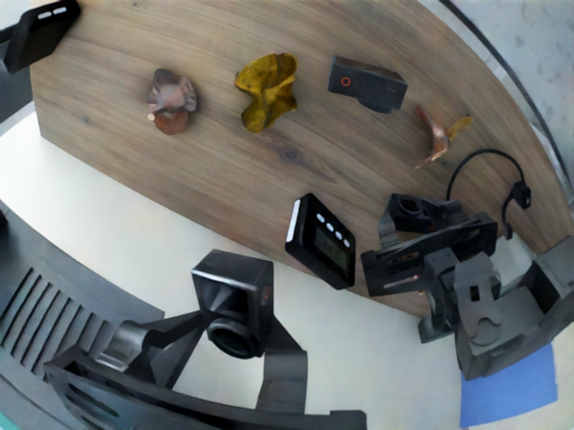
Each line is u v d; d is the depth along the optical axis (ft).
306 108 0.869
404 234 1.159
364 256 0.759
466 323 0.359
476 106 0.645
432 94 0.688
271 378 0.295
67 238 1.107
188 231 1.473
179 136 1.094
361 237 1.250
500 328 0.298
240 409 0.243
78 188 1.307
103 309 0.492
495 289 0.412
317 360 1.258
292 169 1.073
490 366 0.295
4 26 1.978
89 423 0.241
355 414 0.219
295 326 1.354
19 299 0.388
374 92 0.631
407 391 1.270
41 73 0.967
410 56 0.631
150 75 0.903
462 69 0.585
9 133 1.235
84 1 0.669
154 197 1.452
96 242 1.180
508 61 0.721
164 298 1.173
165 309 1.140
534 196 0.746
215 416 0.229
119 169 1.361
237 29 0.719
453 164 0.830
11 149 1.186
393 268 0.693
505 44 0.672
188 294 1.240
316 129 0.917
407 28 0.571
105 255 1.164
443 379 1.415
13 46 0.543
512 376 0.928
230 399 0.969
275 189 1.174
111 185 1.428
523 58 0.658
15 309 0.368
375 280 0.722
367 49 0.664
